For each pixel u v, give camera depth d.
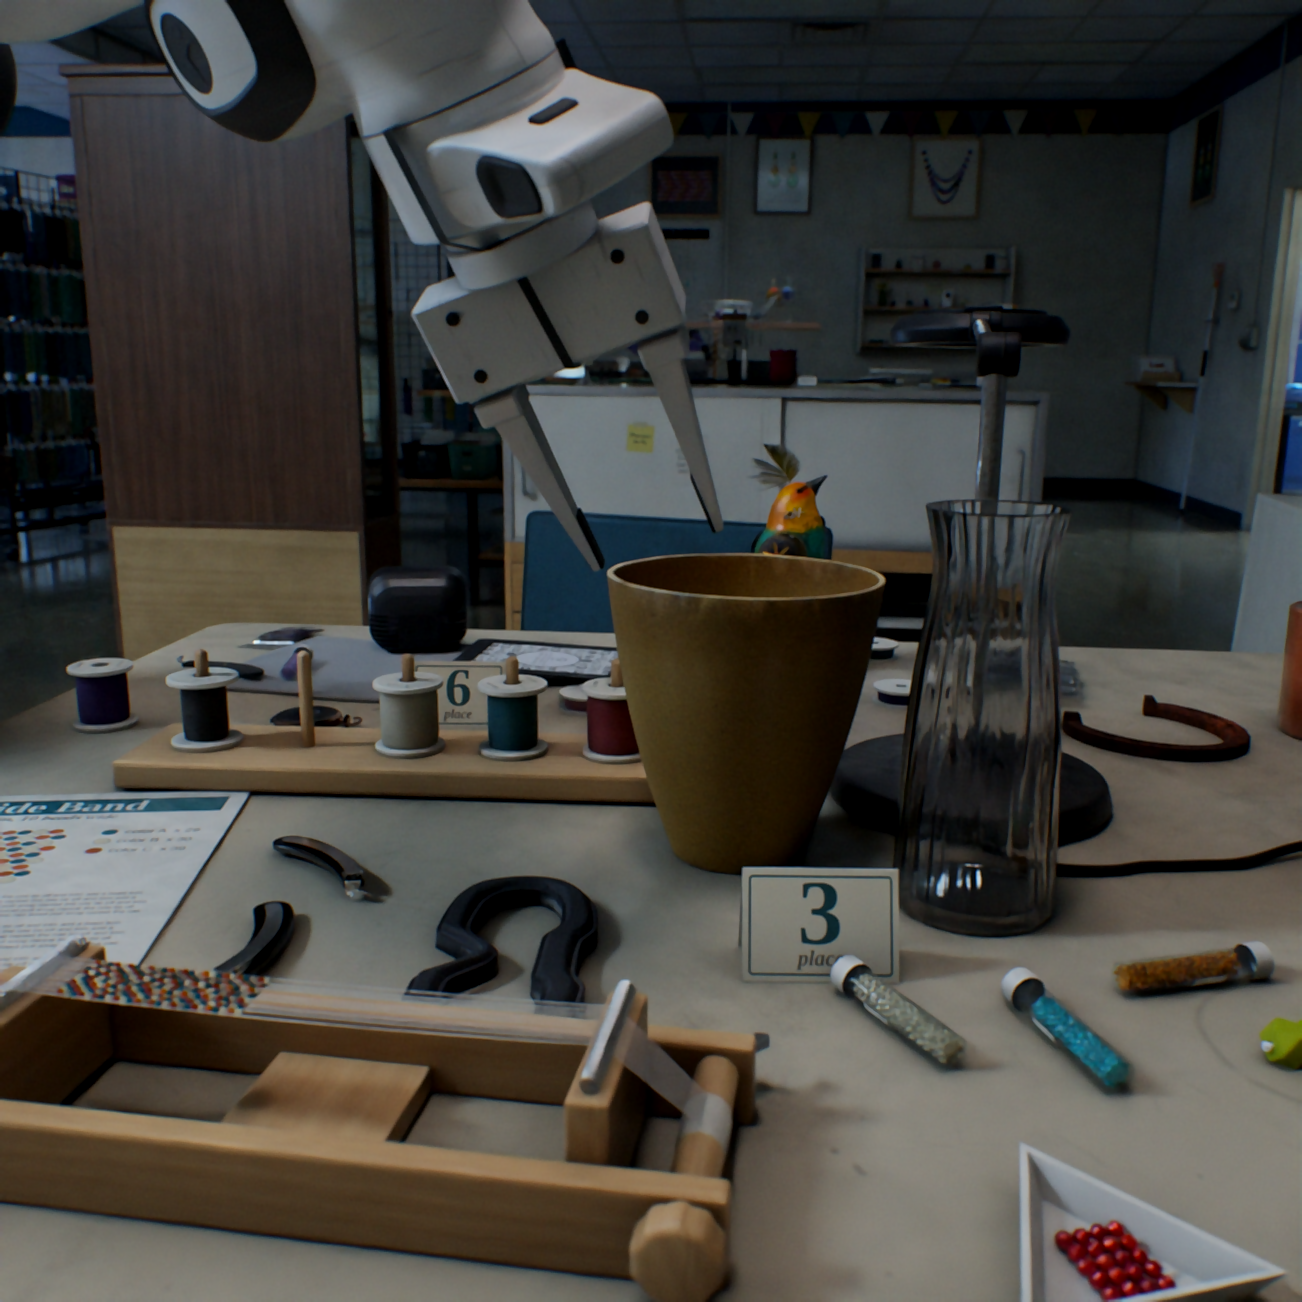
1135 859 0.699
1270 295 7.627
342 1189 0.382
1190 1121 0.456
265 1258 0.382
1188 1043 0.509
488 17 0.471
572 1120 0.379
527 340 0.551
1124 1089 0.476
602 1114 0.376
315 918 0.613
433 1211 0.379
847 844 0.716
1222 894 0.654
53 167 10.608
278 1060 0.467
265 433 3.683
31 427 6.636
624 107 0.469
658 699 0.637
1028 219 10.028
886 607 3.623
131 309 3.634
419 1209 0.380
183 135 3.509
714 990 0.548
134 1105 0.459
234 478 3.722
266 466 3.705
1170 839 0.729
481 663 0.938
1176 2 7.148
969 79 9.138
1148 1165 0.431
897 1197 0.413
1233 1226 0.401
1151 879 0.672
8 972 0.492
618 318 0.544
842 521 3.505
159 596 3.826
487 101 0.476
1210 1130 0.451
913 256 10.155
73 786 0.797
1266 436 7.774
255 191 3.527
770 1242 0.391
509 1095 0.463
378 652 1.158
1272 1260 0.386
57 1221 0.397
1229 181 8.427
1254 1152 0.439
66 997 0.427
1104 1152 0.438
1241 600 2.441
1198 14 7.393
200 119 3.496
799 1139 0.443
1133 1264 0.372
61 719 0.943
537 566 1.598
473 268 0.523
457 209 0.491
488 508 8.679
